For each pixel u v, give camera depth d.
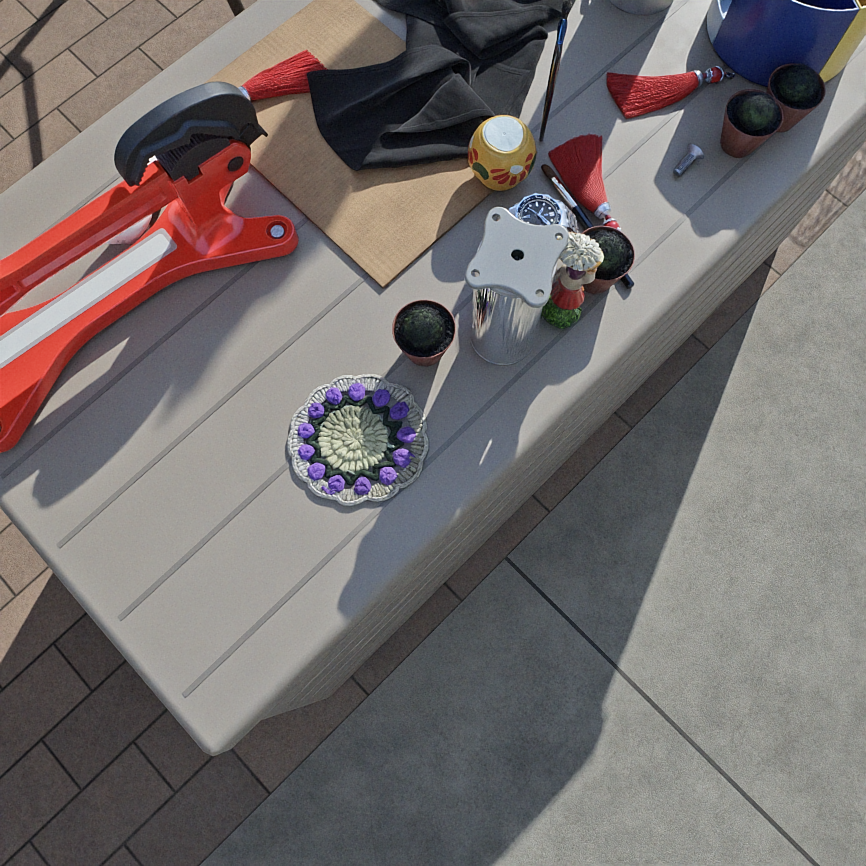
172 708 0.632
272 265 0.740
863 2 0.782
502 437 0.692
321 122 0.776
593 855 1.119
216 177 0.665
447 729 1.169
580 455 1.286
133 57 1.513
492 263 0.573
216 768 1.154
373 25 0.813
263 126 0.778
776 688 1.182
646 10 0.814
